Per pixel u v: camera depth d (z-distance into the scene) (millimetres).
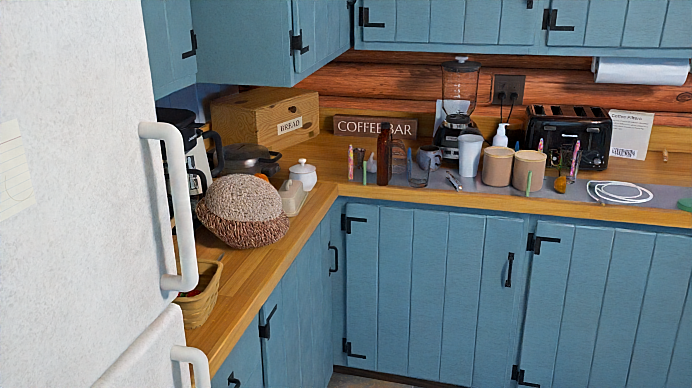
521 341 2199
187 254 805
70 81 628
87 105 657
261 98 2427
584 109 2243
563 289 2058
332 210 2199
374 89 2609
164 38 1524
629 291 2000
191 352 876
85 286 681
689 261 1913
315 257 1989
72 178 644
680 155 2332
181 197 774
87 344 695
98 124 677
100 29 667
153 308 825
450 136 2238
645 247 1932
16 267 580
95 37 660
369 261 2215
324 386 2274
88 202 673
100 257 702
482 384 2288
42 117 595
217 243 1694
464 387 2425
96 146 677
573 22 2006
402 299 2239
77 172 651
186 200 779
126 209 743
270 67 1670
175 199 775
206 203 1651
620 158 2309
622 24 1972
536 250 2028
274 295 1629
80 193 658
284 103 2382
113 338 742
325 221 2070
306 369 2007
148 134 749
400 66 2561
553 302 2085
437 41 2140
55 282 634
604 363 2122
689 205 1857
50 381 642
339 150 2438
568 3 1989
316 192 2031
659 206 1892
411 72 2544
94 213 684
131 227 757
